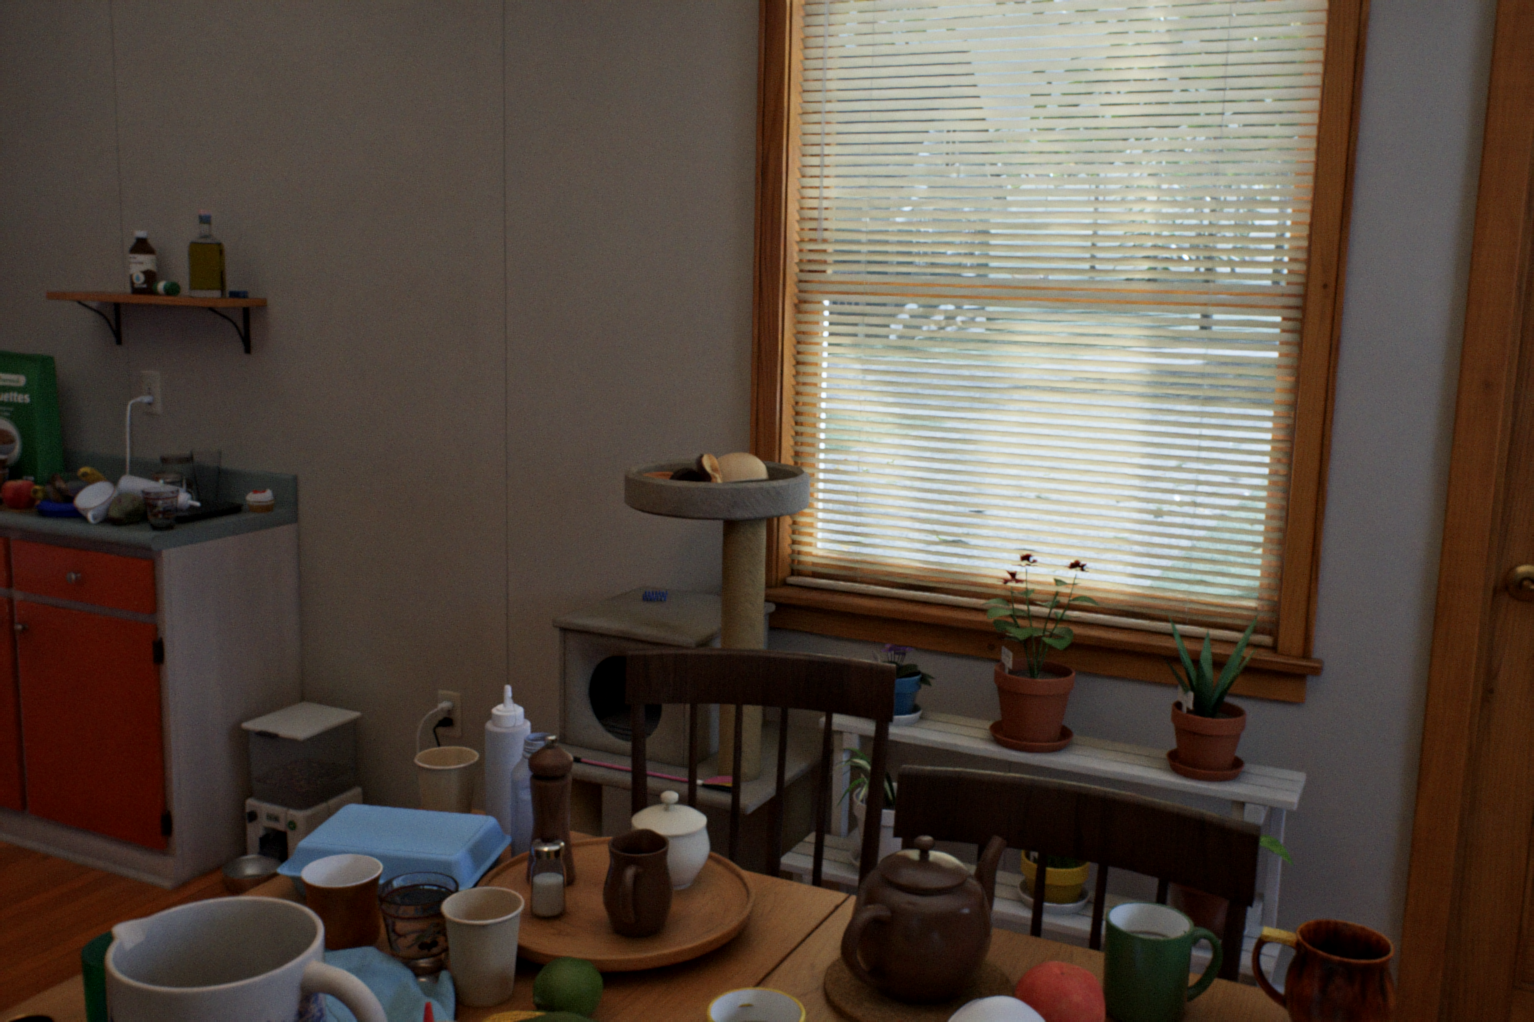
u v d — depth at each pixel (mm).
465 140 3223
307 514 3587
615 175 3065
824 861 2612
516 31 3125
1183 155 2581
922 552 2915
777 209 2893
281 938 1120
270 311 3549
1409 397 2442
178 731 3321
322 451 3536
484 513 3343
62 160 3798
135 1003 986
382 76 3300
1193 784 2427
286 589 3588
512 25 3127
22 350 3970
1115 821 1636
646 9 2979
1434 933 2527
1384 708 2528
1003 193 2740
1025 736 2576
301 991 1028
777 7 2833
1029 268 2727
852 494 2966
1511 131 2308
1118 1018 1390
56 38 3746
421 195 3297
